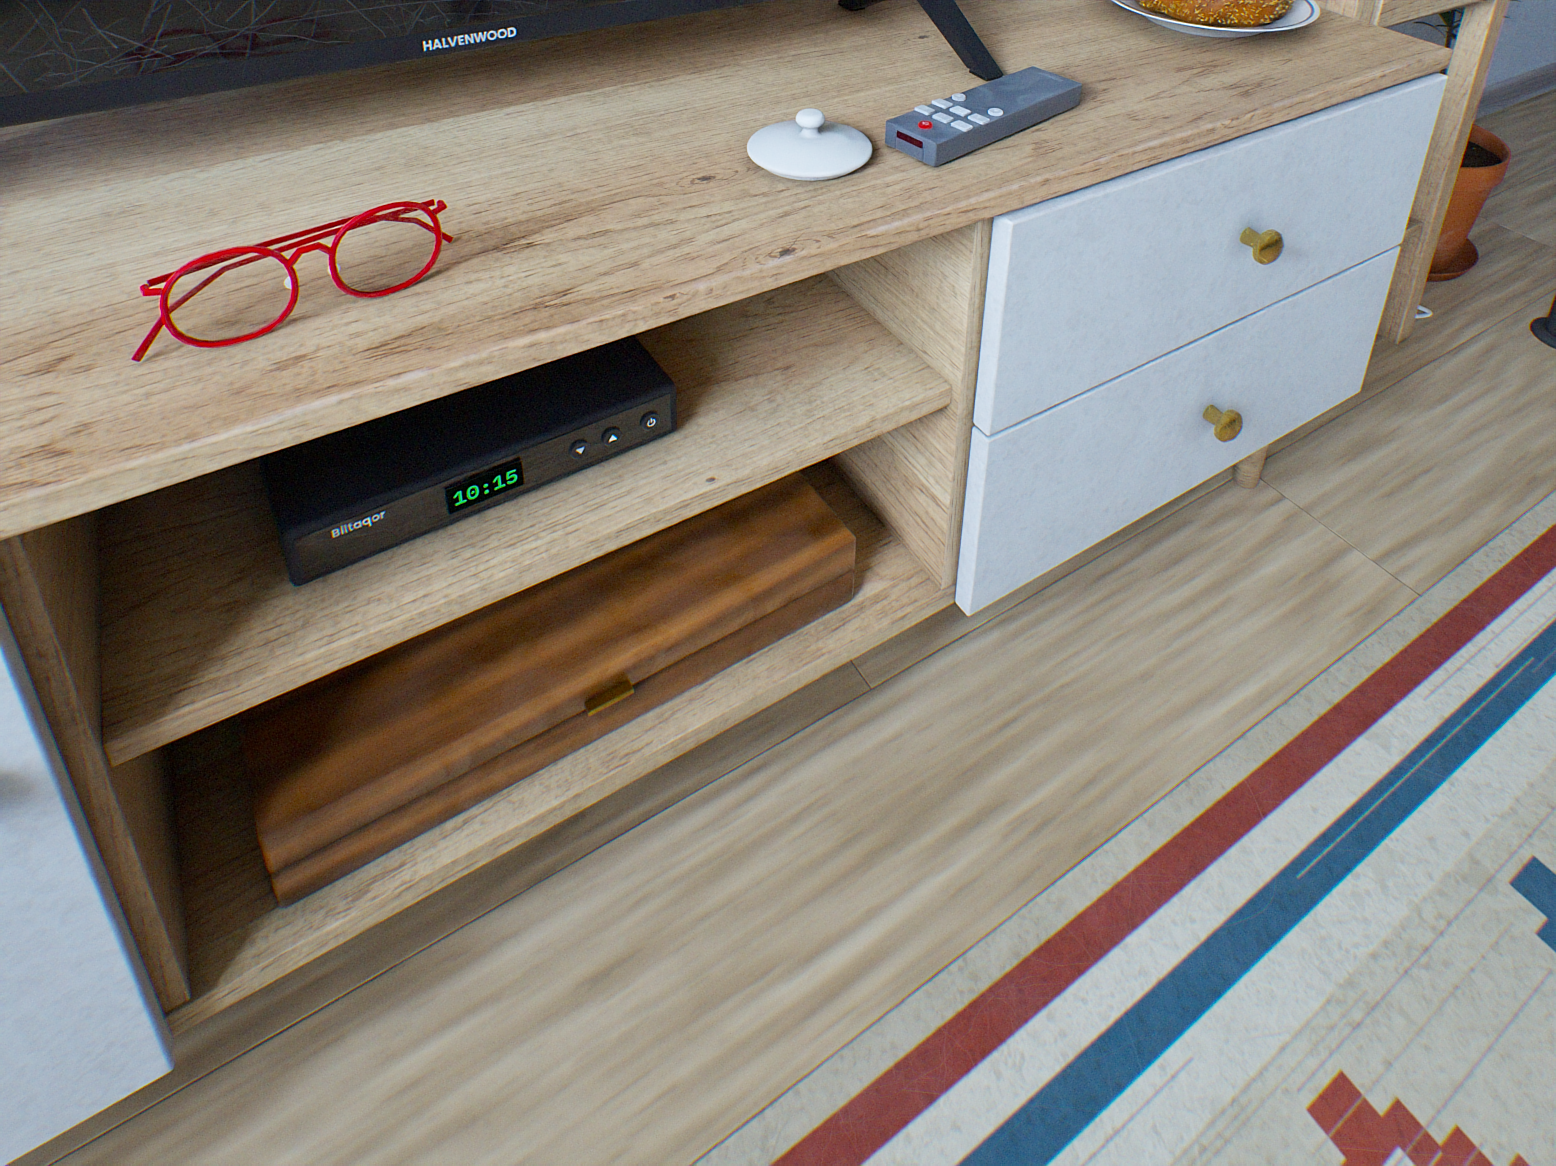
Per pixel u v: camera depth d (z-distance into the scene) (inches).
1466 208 56.70
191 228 22.32
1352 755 32.70
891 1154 23.63
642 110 28.68
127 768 19.96
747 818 30.54
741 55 32.73
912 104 29.66
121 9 21.61
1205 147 29.61
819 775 31.78
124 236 21.94
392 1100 24.35
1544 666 35.84
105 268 20.83
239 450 16.94
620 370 25.64
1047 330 27.70
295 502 21.42
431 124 27.42
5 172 24.28
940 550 30.25
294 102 28.40
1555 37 83.48
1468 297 57.11
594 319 19.91
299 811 22.02
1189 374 32.70
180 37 22.38
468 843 23.80
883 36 34.74
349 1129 23.85
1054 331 27.89
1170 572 39.29
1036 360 27.90
